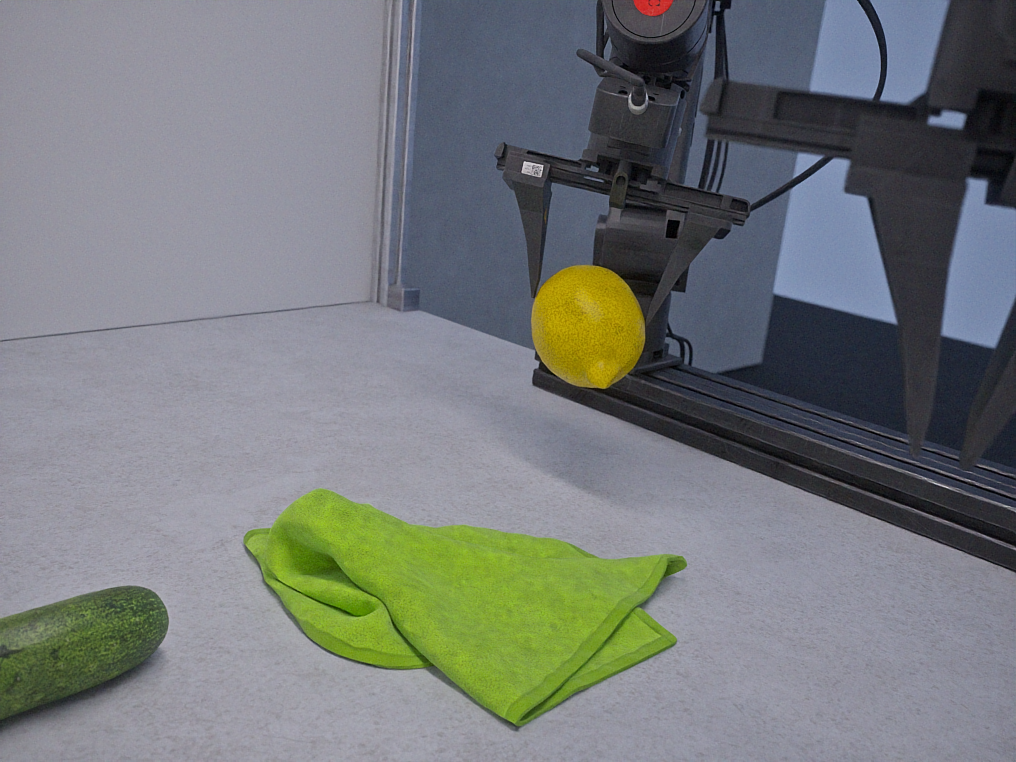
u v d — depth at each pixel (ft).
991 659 1.671
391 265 3.695
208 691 1.387
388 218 3.632
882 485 2.183
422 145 9.650
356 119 3.521
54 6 2.724
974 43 0.804
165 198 3.098
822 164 2.580
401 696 1.416
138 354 2.864
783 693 1.514
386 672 1.468
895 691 1.549
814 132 0.899
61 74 2.784
